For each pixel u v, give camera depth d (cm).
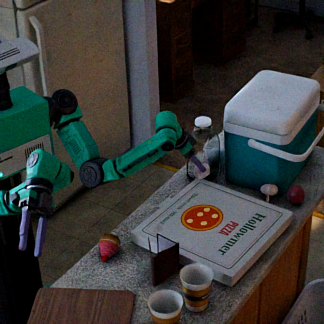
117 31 375.5
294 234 216.5
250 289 194.2
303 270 283.9
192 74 500.4
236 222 213.0
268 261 203.5
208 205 221.0
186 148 215.7
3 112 209.8
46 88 328.8
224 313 186.0
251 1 658.3
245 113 221.9
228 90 502.3
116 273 201.4
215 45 533.3
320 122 388.4
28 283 266.0
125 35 386.6
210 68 535.3
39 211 167.3
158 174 410.9
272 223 211.9
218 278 195.7
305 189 234.3
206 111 476.2
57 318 185.2
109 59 376.3
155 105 407.7
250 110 222.6
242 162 231.7
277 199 230.0
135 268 203.1
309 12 609.7
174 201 223.6
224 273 193.3
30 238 257.7
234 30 539.3
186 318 184.9
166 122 208.2
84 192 397.5
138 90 400.7
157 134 208.6
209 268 185.5
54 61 337.0
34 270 265.5
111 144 400.8
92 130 380.7
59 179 174.9
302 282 288.1
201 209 219.4
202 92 500.3
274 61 543.6
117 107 395.8
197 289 180.8
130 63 394.3
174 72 477.7
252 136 224.1
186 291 182.9
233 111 223.7
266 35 589.8
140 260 206.1
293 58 547.4
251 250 201.4
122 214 378.4
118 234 217.1
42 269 341.2
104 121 388.4
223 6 513.7
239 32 548.4
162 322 173.6
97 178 218.1
